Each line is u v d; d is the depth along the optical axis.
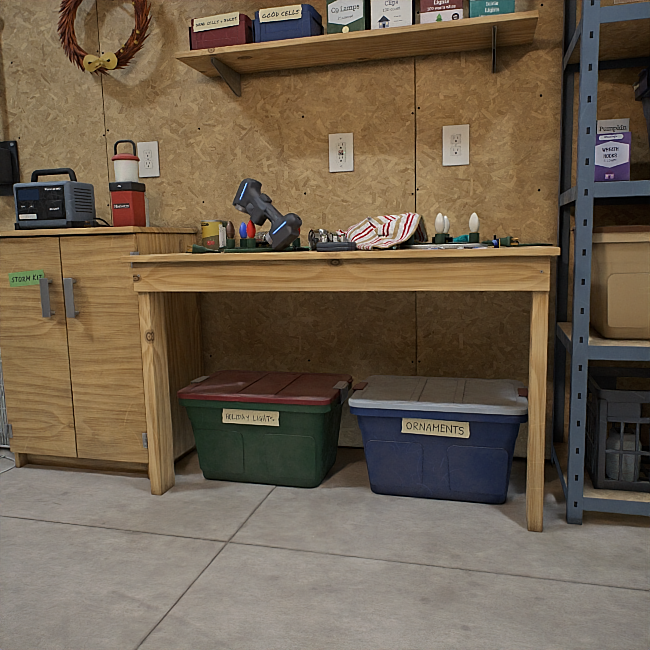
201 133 2.269
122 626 1.258
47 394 2.083
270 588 1.383
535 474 1.596
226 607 1.315
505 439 1.722
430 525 1.668
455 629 1.223
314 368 2.280
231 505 1.827
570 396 1.627
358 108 2.106
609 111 1.905
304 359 2.286
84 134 2.397
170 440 1.958
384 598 1.334
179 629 1.244
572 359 1.598
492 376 2.113
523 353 2.075
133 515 1.775
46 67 2.400
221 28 1.989
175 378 2.180
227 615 1.287
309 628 1.237
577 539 1.572
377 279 1.615
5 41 2.432
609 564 1.449
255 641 1.201
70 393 2.058
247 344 2.338
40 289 1.990
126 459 2.035
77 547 1.594
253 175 2.239
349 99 2.110
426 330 2.151
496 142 2.004
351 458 2.196
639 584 1.364
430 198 2.084
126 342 1.973
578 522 1.651
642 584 1.363
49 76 2.402
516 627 1.224
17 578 1.451
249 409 1.900
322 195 2.181
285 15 1.923
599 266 1.634
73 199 2.060
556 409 2.068
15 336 2.085
